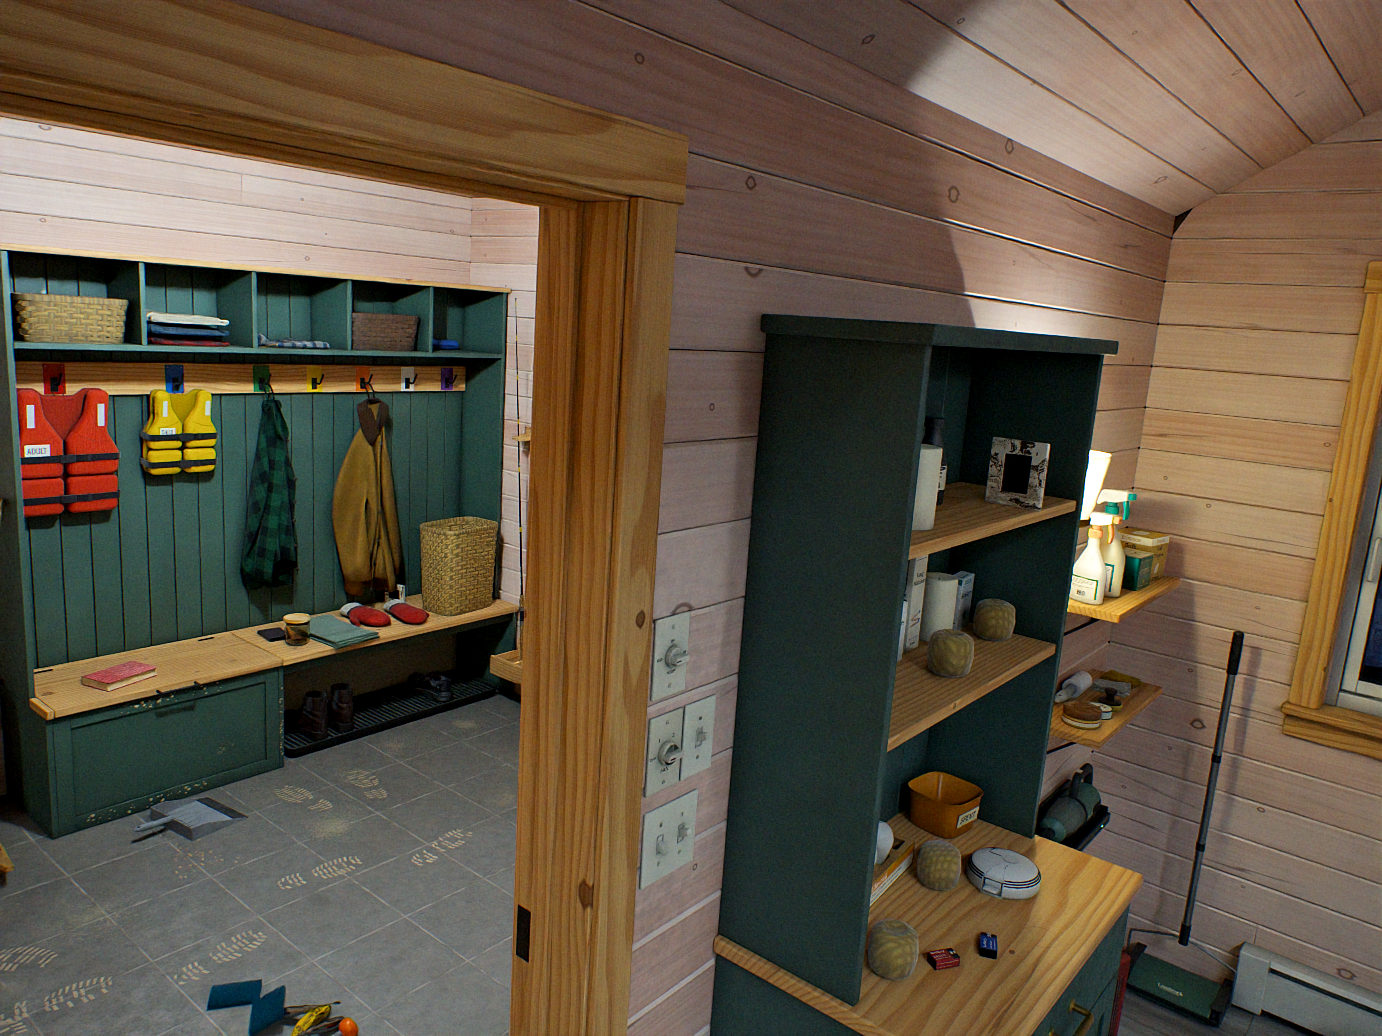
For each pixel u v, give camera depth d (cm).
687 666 140.3
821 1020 147.4
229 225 387.9
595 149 108.0
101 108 78.1
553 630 129.6
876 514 132.5
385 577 448.3
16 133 329.8
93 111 78.4
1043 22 152.5
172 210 371.0
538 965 139.1
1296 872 280.9
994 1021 142.6
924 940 160.6
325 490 437.8
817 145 142.7
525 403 463.6
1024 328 212.6
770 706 147.1
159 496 383.8
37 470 341.5
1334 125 250.5
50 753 330.0
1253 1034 280.0
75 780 338.3
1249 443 276.8
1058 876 182.9
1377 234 253.5
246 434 406.1
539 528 130.8
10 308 311.5
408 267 452.3
